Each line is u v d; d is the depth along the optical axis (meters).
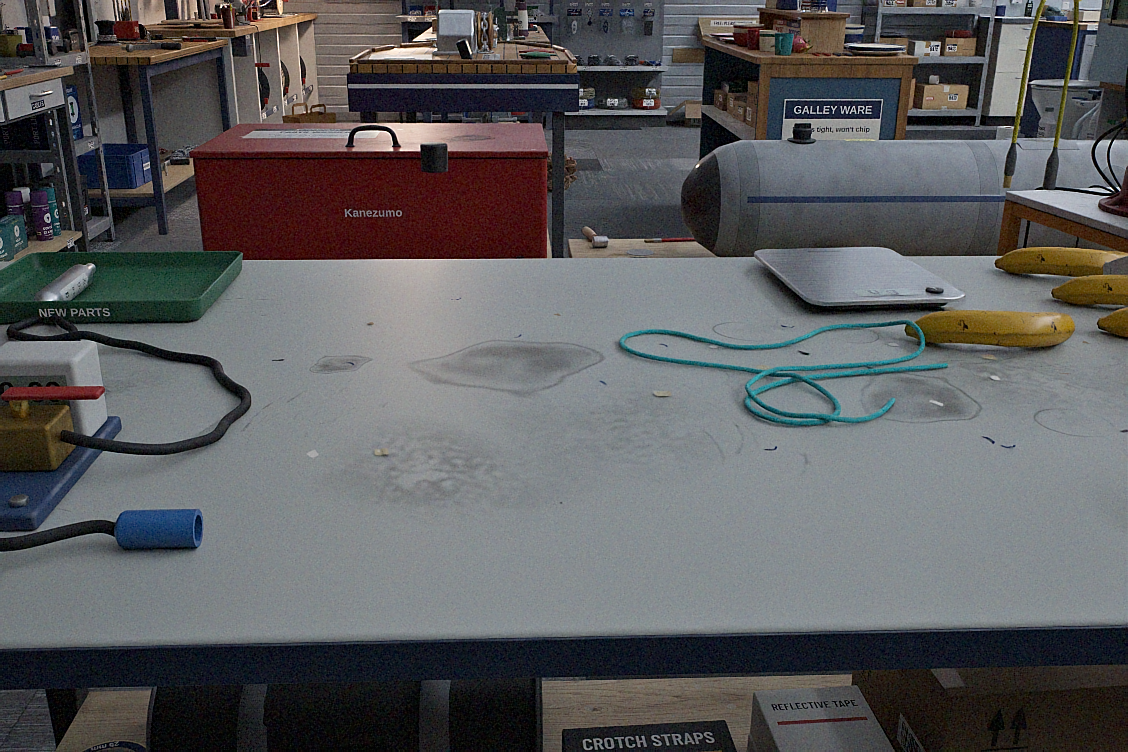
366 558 0.636
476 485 0.728
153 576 0.616
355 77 3.477
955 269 1.272
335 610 0.584
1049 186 1.122
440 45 3.860
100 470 0.746
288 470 0.748
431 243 2.357
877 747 1.202
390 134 2.326
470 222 2.344
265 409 0.852
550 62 3.493
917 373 0.938
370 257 2.362
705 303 1.134
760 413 0.837
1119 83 5.160
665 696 1.476
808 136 2.552
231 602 0.591
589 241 2.910
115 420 0.800
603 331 1.043
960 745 1.184
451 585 0.608
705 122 6.020
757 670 0.578
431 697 1.232
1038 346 0.986
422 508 0.696
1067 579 0.618
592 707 1.453
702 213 2.530
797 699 1.280
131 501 0.703
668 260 1.304
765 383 0.913
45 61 4.488
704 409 0.857
